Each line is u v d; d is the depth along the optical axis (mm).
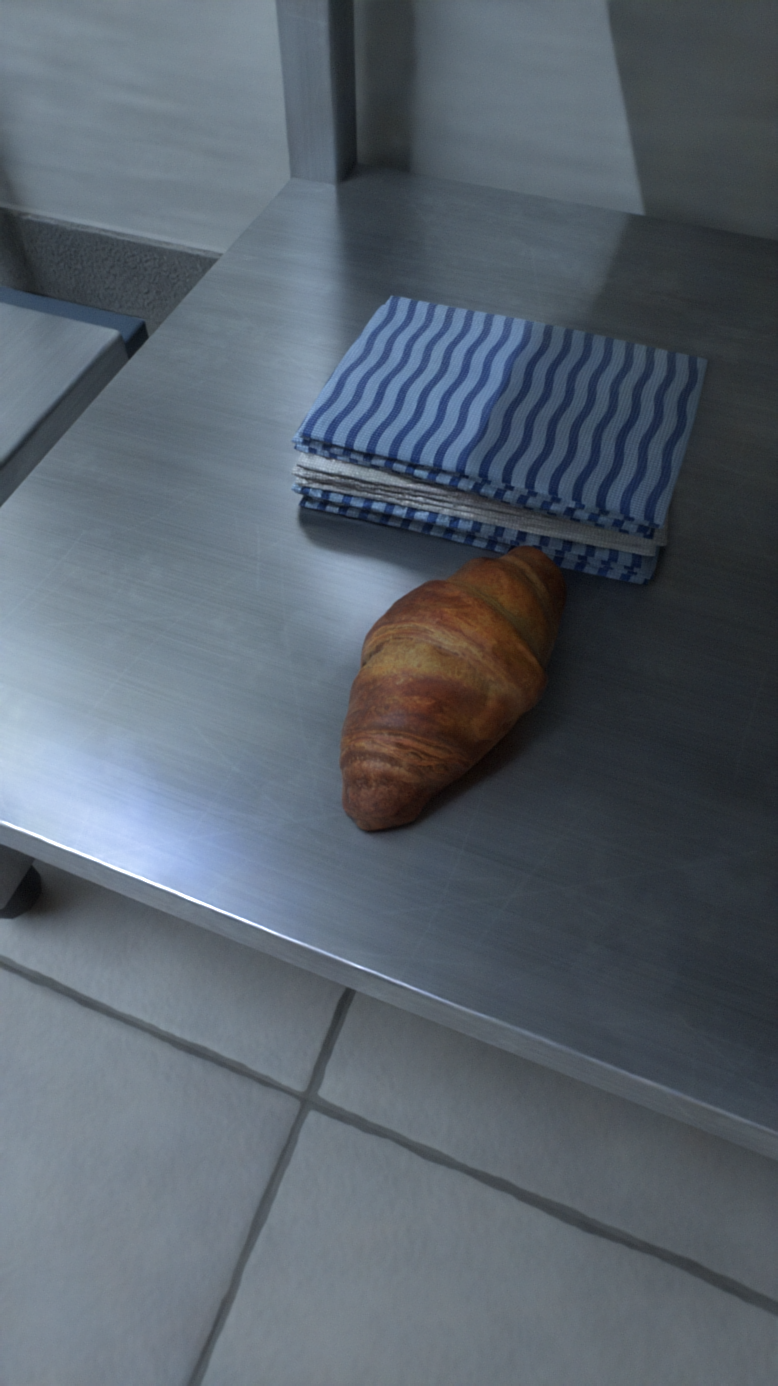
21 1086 491
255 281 577
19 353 714
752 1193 458
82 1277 441
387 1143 473
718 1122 305
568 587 427
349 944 332
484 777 371
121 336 733
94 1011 513
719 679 397
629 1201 456
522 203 628
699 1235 448
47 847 360
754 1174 463
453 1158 468
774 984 322
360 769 348
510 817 360
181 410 505
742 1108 299
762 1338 425
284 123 690
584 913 337
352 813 352
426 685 348
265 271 583
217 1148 472
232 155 727
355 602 424
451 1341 425
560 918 336
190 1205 458
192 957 530
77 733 385
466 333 479
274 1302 434
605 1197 458
